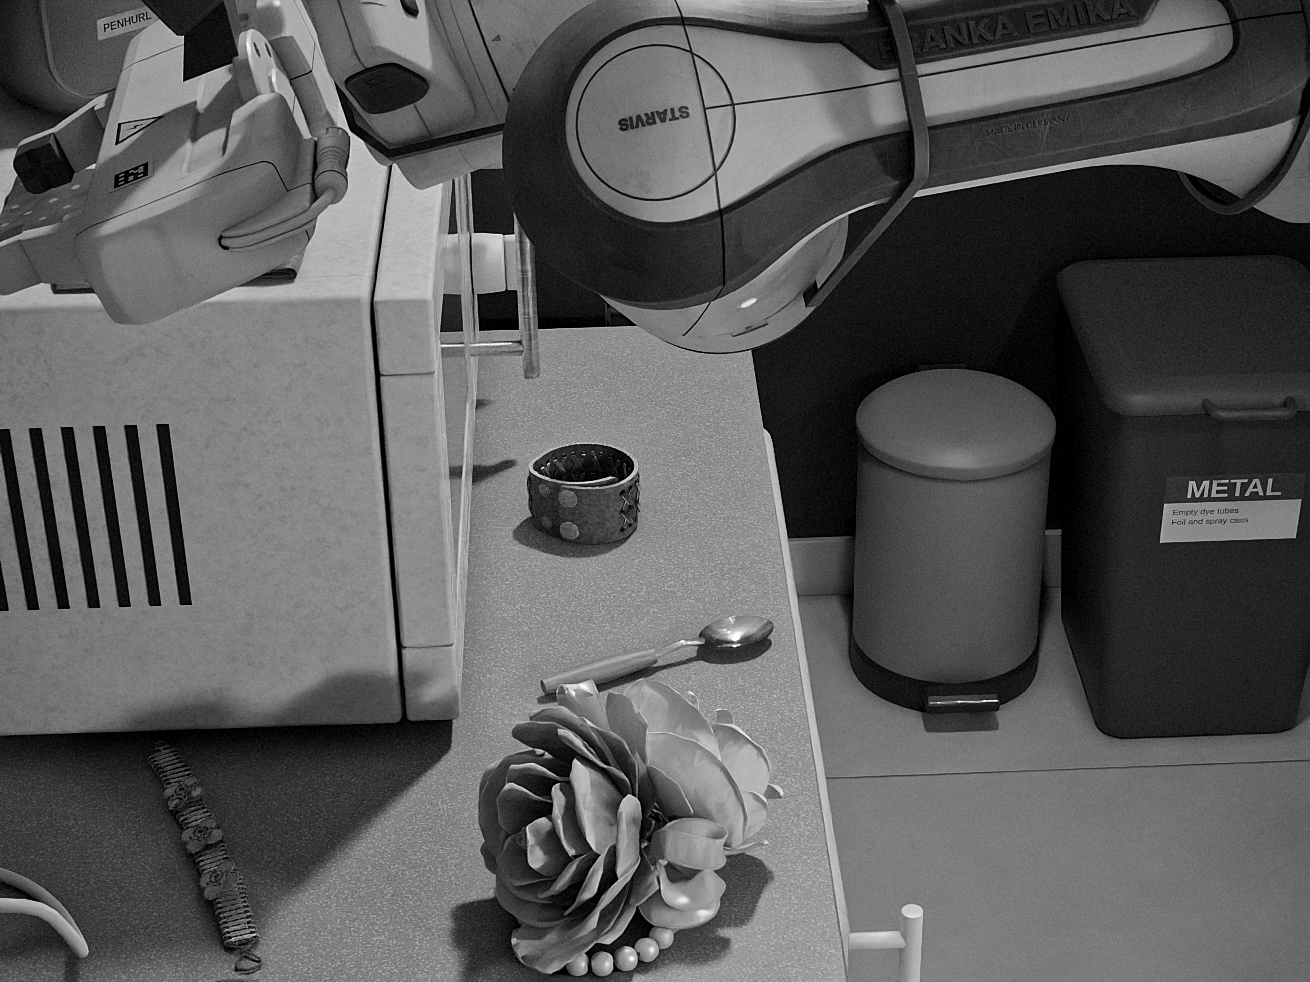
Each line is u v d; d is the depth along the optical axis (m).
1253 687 2.830
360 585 1.305
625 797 1.169
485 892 1.248
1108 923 2.588
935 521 2.789
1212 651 2.800
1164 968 2.526
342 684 1.336
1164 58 0.762
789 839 1.281
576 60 0.760
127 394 1.244
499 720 1.376
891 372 2.998
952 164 0.760
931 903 2.621
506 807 1.203
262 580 1.302
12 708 1.336
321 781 1.330
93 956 1.210
